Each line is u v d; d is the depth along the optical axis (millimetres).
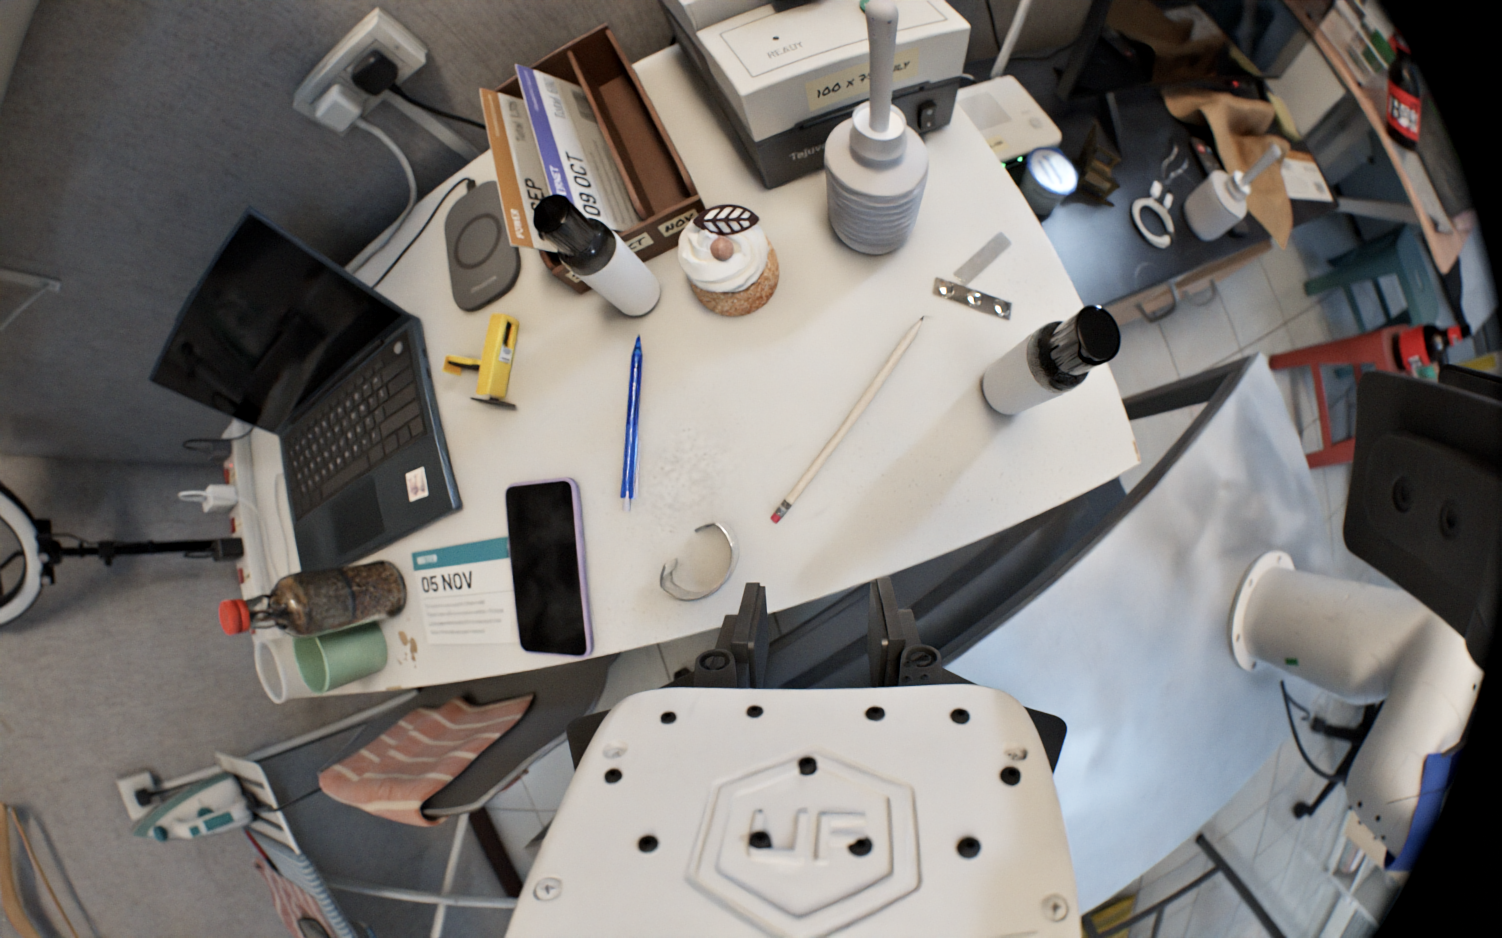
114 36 119
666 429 388
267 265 346
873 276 336
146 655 630
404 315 466
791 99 262
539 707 639
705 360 379
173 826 393
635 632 389
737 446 368
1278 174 219
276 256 342
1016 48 455
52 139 141
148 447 720
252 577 568
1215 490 257
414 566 475
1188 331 717
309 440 536
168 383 402
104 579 586
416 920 895
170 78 202
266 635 555
